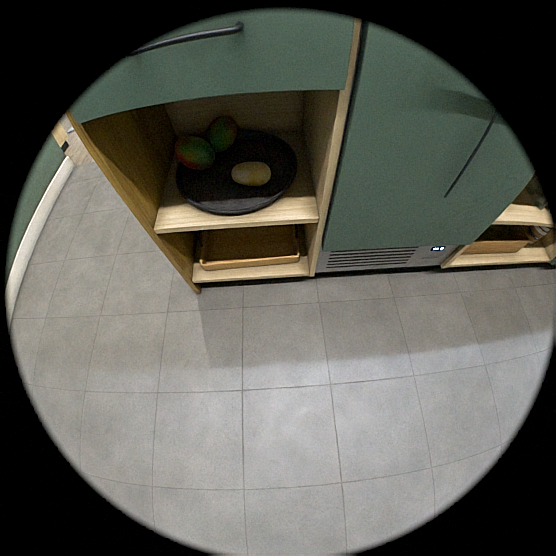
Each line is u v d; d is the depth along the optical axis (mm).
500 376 788
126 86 290
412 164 450
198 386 808
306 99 649
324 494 659
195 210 631
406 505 628
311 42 267
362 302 934
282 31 253
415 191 516
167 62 272
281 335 882
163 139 668
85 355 854
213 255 906
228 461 705
